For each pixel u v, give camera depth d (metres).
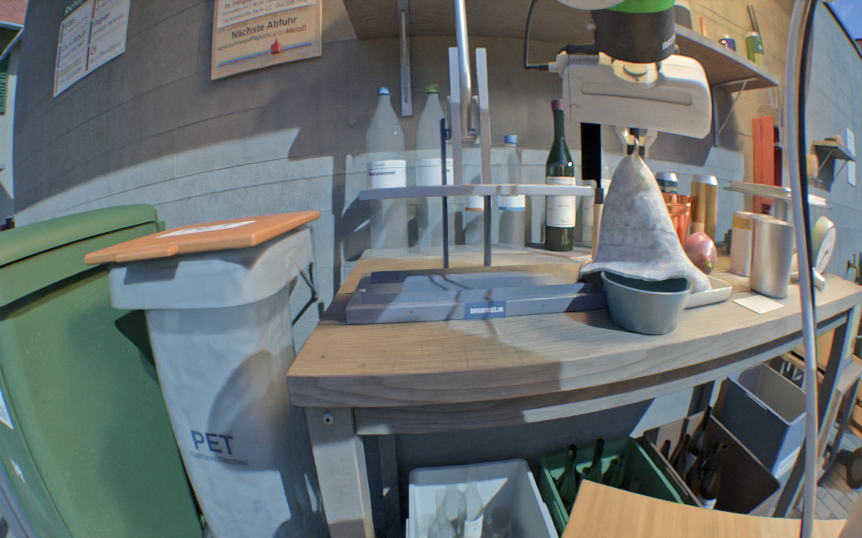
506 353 0.325
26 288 0.308
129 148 0.808
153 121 0.797
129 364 0.609
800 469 0.455
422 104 0.816
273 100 0.805
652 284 0.390
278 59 0.769
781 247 0.345
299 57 0.770
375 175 0.725
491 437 1.003
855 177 0.801
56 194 0.819
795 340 0.352
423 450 1.009
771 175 0.748
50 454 0.331
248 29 0.746
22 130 0.745
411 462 1.018
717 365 0.350
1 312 0.258
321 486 0.357
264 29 0.749
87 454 0.432
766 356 0.353
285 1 0.734
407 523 0.748
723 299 0.380
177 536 0.685
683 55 0.649
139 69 0.759
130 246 0.420
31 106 0.729
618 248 0.410
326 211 0.865
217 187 0.846
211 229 0.510
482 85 0.439
